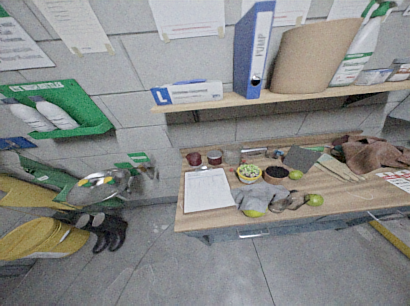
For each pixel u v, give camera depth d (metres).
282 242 1.076
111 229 1.111
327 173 0.651
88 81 0.502
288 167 0.712
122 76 0.499
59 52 0.431
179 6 0.379
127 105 0.587
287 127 0.777
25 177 0.903
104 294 0.897
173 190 1.259
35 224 0.984
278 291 0.848
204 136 0.770
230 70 0.518
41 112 0.502
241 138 0.811
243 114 0.680
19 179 0.874
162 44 0.440
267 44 0.323
